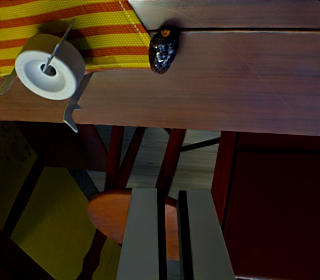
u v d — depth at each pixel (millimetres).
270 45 347
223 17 339
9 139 1619
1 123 1567
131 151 1550
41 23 399
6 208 1619
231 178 741
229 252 659
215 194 724
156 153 1894
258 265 631
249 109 417
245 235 665
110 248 2529
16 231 1682
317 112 392
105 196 944
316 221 635
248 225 673
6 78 403
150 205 111
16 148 1663
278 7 315
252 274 627
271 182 699
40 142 1505
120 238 1104
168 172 960
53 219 1941
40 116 531
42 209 1854
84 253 2231
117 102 467
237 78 389
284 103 396
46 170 1871
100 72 435
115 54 406
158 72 383
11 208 1648
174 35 357
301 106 392
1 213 1590
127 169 1506
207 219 108
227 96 412
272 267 622
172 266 2980
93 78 446
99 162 1497
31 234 1781
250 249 650
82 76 404
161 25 364
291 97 387
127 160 1526
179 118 459
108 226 1061
